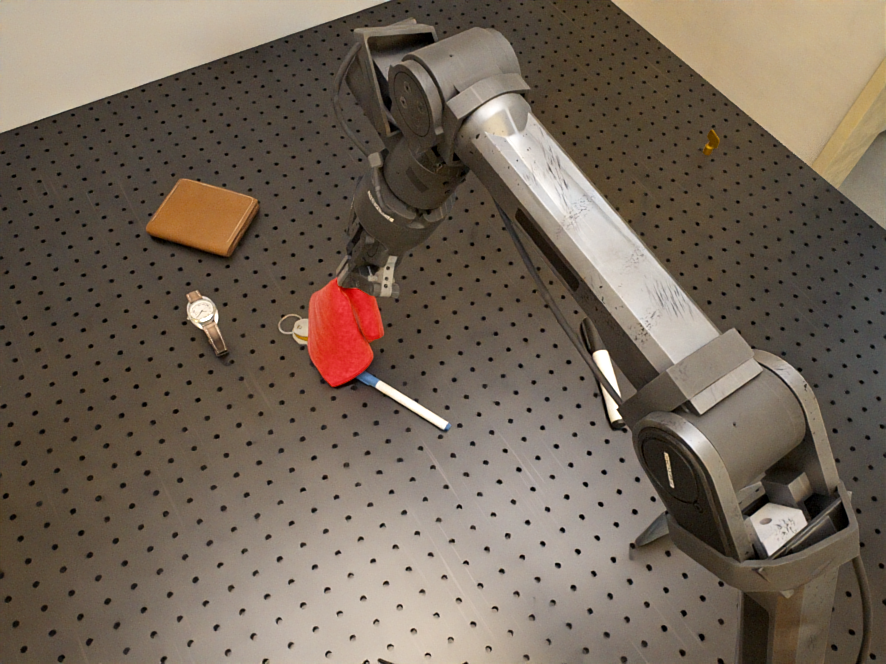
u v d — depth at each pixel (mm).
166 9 971
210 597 671
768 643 420
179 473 733
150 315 831
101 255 872
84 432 751
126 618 658
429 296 863
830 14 1328
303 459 747
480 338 835
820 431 387
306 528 709
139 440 749
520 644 662
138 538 696
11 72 920
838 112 1403
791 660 422
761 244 932
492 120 430
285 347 817
